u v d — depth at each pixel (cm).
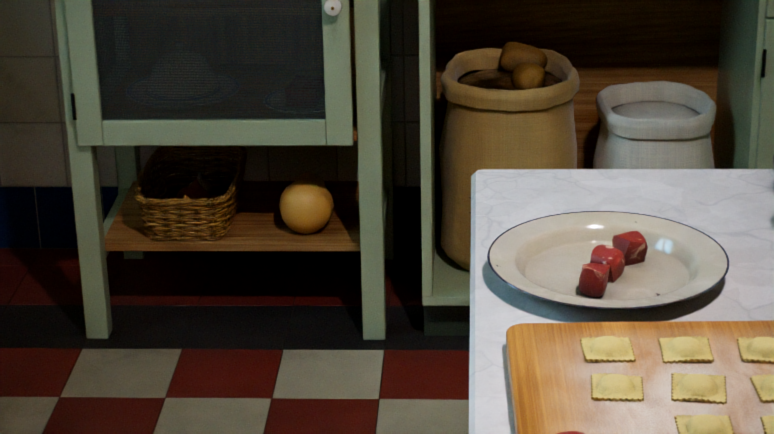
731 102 340.9
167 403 318.6
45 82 371.4
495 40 360.2
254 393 321.5
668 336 153.2
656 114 339.0
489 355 154.8
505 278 165.2
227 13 315.4
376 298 337.3
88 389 324.3
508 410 145.4
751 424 138.3
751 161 319.2
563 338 153.2
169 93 321.9
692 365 147.9
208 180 366.5
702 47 358.5
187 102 322.4
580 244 177.2
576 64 361.3
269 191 365.1
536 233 175.9
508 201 188.8
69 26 316.9
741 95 327.9
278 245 339.4
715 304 163.6
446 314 340.1
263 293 362.4
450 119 334.5
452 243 341.1
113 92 350.6
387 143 366.6
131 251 379.4
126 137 324.8
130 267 376.2
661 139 329.9
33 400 320.7
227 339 342.6
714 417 137.2
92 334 343.5
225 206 339.0
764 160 316.9
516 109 325.1
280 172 376.6
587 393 143.7
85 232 335.0
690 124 328.3
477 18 358.6
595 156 345.5
